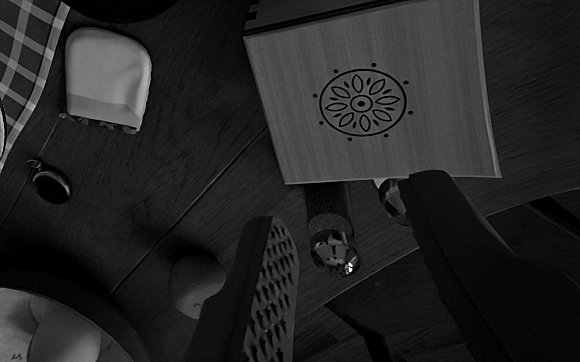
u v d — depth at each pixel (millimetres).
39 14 377
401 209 252
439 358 1344
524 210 622
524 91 285
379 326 793
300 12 229
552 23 267
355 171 236
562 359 60
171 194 421
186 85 362
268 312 93
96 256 500
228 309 91
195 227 430
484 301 67
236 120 361
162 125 388
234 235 417
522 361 61
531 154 301
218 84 351
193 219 426
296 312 435
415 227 87
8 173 487
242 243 115
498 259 72
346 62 211
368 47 205
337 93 220
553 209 736
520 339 62
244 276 99
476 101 201
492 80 287
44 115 430
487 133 206
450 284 72
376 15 198
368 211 358
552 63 275
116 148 419
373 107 217
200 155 389
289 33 214
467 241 78
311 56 216
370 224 363
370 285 761
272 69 225
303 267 407
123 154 419
